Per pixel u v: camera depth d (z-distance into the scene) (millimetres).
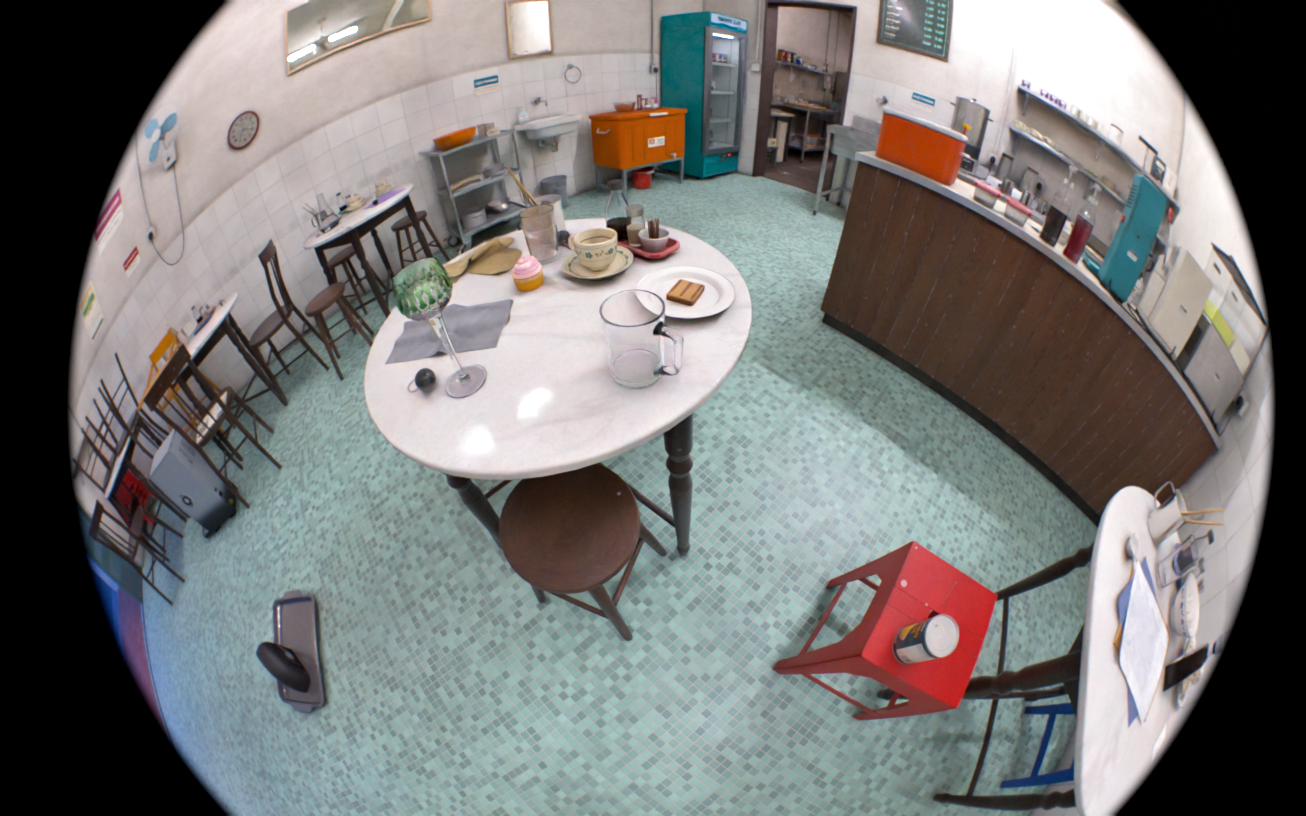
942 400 1488
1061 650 650
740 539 1111
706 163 3359
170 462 530
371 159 1652
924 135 932
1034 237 797
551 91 2301
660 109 2676
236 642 555
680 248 767
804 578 1019
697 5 2385
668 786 625
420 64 1422
